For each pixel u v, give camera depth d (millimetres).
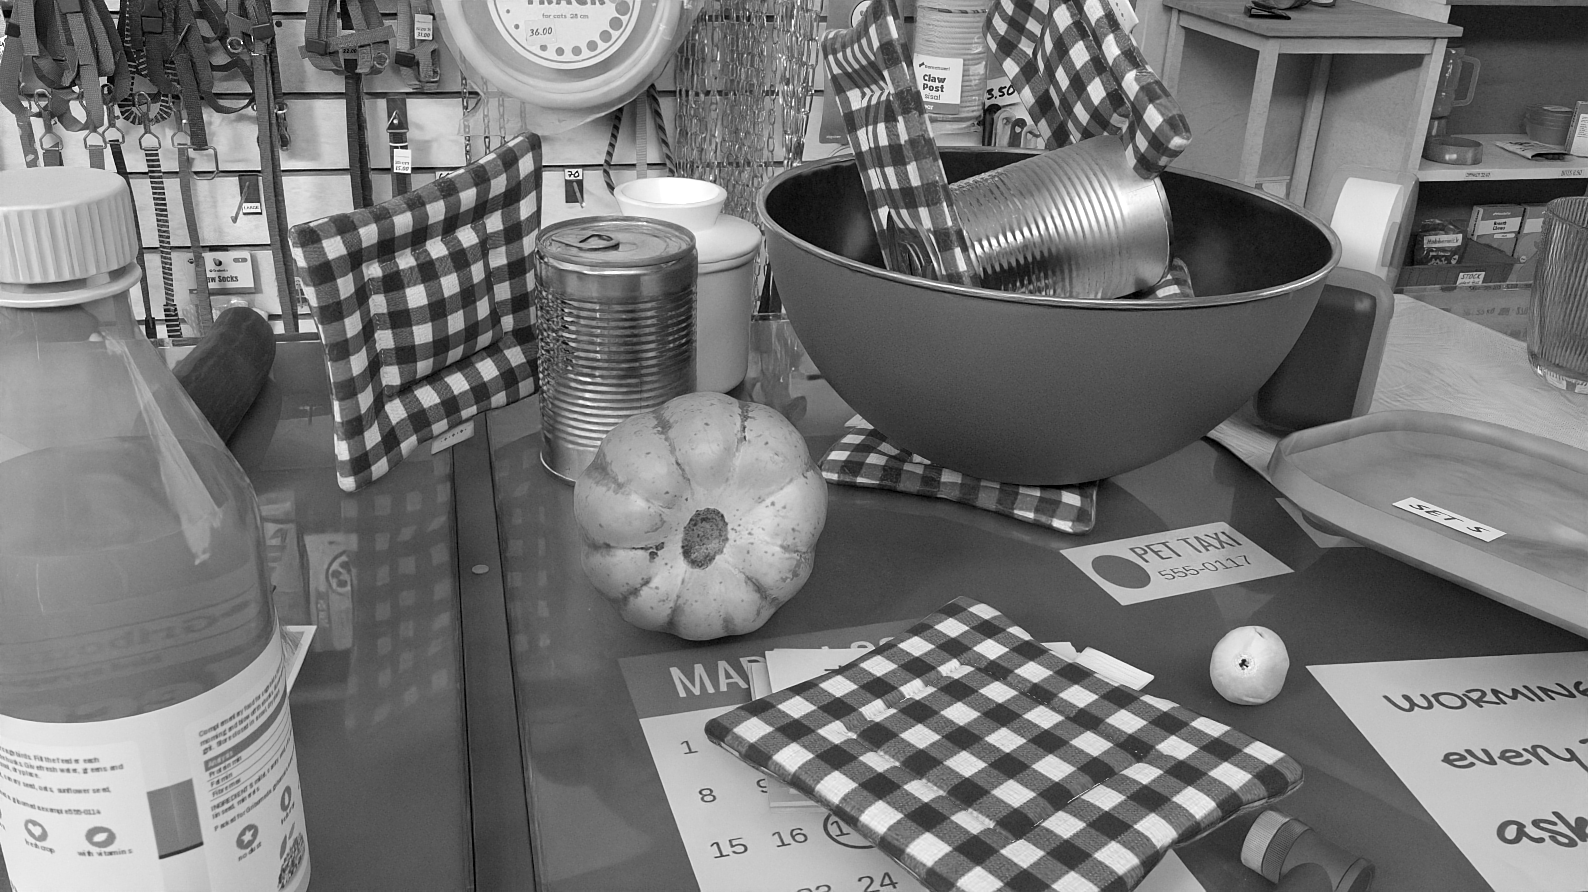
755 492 507
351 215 601
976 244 619
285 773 354
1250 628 518
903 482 663
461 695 509
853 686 480
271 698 342
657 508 500
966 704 470
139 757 315
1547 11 3773
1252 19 3168
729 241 733
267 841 349
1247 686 509
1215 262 721
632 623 519
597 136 1957
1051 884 392
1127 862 401
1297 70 3700
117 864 325
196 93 1762
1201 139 3719
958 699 473
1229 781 433
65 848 322
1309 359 706
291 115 1853
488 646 536
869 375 594
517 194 674
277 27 1805
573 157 1961
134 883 328
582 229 665
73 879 326
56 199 283
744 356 769
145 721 313
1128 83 604
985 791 429
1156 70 3609
